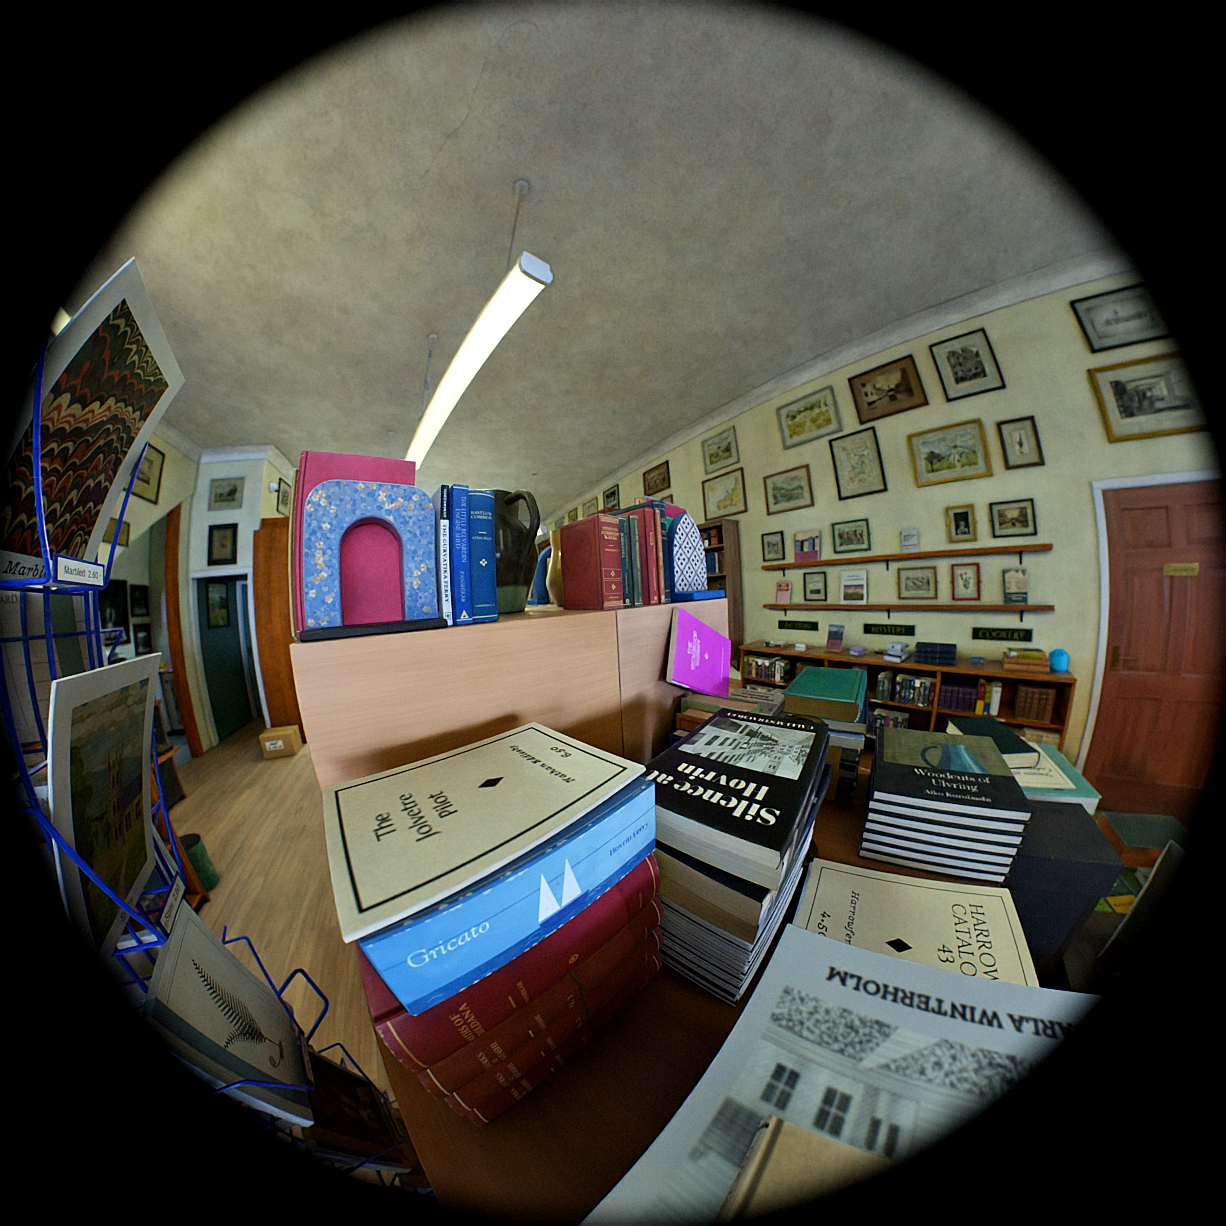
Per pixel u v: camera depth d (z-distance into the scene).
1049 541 0.943
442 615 0.295
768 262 1.209
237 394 1.416
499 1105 0.065
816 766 0.216
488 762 0.205
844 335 1.687
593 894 0.143
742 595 3.215
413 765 0.191
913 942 0.137
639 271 1.377
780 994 0.077
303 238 0.645
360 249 0.859
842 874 0.248
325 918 0.810
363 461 0.250
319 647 0.189
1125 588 0.544
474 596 0.315
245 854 0.956
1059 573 0.905
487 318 0.805
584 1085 0.093
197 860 0.629
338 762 0.191
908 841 0.242
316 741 0.180
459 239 1.005
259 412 1.747
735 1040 0.061
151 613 1.979
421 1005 0.067
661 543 0.535
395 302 1.301
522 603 0.518
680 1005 0.158
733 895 0.151
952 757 0.284
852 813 0.367
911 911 0.168
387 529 0.274
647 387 2.696
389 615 0.277
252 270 0.641
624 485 4.933
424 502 0.273
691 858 0.185
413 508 0.266
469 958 0.088
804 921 0.205
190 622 1.888
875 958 0.077
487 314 0.795
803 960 0.091
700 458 3.526
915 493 1.693
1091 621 0.735
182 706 1.629
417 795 0.157
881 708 1.987
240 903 0.660
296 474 0.220
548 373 2.391
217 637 2.348
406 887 0.089
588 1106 0.077
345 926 0.063
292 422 2.092
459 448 3.581
